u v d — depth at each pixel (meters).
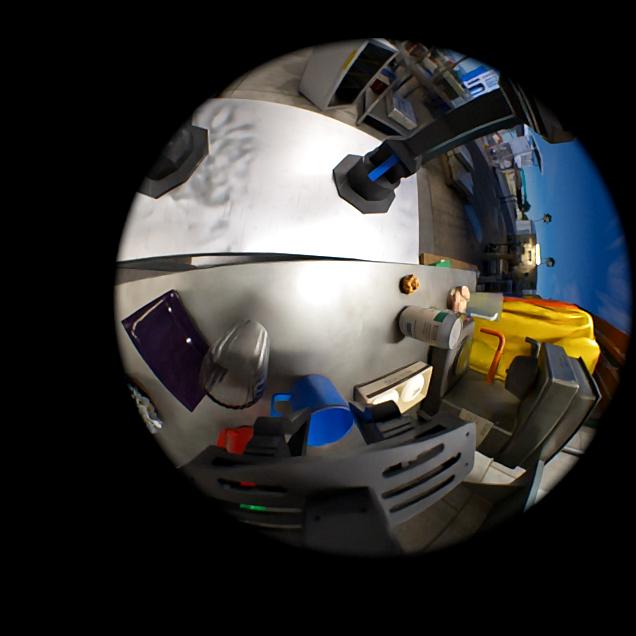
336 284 0.223
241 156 0.160
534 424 0.140
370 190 0.314
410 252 0.489
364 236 0.379
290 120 0.188
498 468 0.199
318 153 0.262
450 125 0.118
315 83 0.413
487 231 3.735
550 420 0.112
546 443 0.100
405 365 0.348
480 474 0.208
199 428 0.086
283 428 0.059
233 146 0.138
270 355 0.172
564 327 0.335
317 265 0.202
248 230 0.218
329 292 0.218
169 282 0.078
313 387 0.178
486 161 5.085
